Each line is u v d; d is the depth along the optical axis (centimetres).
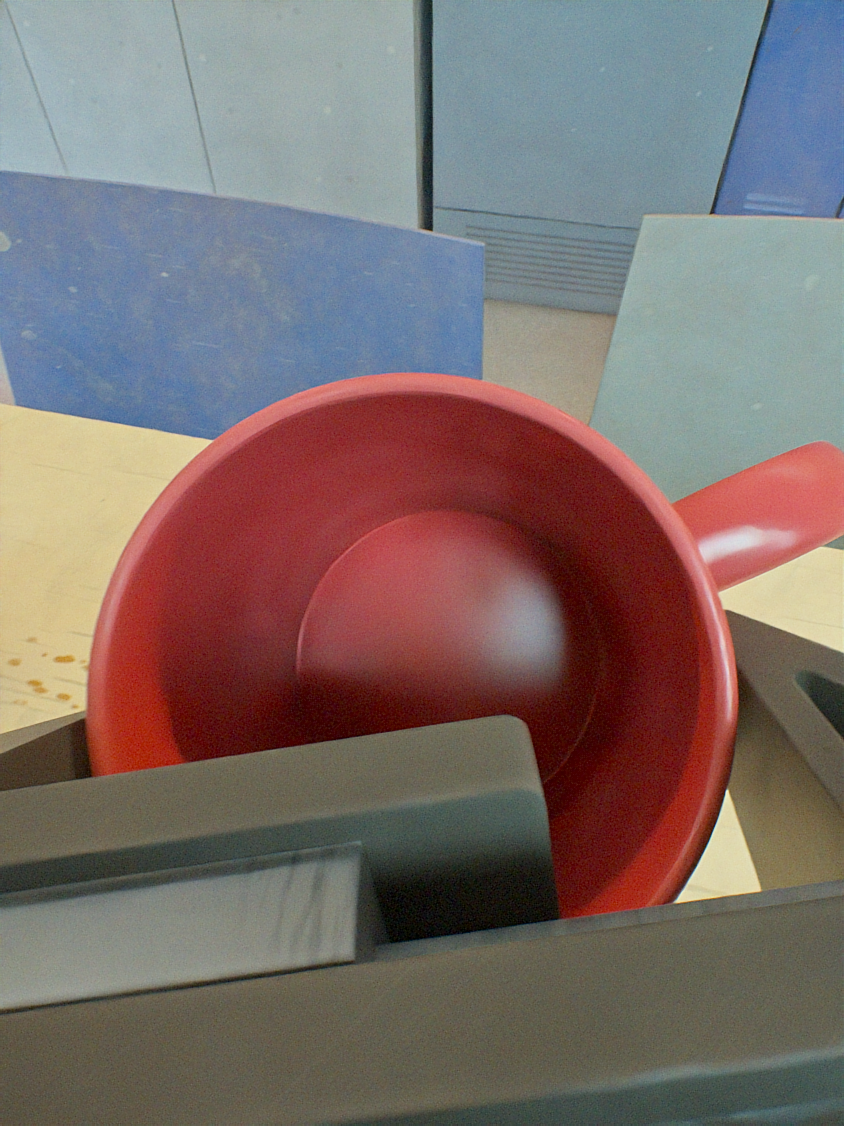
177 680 11.7
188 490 9.7
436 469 14.2
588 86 149.7
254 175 179.1
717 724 8.9
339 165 172.2
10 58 172.9
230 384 57.3
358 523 17.5
